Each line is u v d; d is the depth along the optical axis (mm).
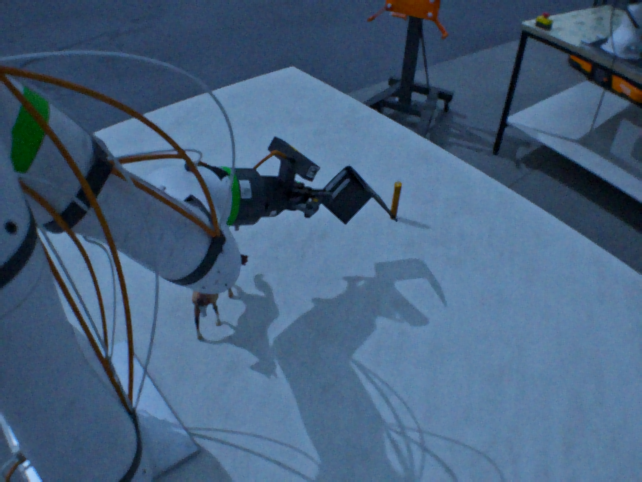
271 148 920
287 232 1168
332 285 1051
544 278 1084
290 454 772
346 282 1059
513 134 3165
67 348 370
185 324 959
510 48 4409
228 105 1619
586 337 959
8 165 280
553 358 921
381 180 1334
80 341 634
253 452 771
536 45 4558
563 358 920
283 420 818
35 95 435
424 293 1042
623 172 2497
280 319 979
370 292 1040
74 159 464
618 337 957
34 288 312
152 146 1425
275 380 876
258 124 1530
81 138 479
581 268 1111
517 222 1227
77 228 514
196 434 789
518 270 1100
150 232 519
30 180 395
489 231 1197
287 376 883
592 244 1176
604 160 2574
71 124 471
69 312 962
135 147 1420
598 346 941
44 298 327
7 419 371
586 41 2186
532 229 1209
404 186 1318
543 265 1115
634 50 2047
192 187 750
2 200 268
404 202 1268
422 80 3702
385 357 921
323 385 872
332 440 793
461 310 1010
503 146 3042
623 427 798
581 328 976
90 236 544
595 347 939
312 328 966
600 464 747
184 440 767
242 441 785
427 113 2994
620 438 782
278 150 905
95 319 954
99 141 458
